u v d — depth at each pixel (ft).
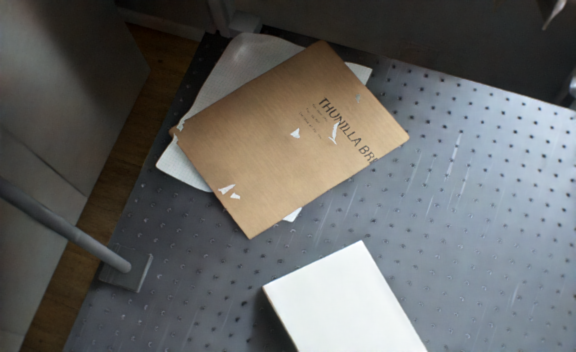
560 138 3.867
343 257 3.651
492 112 3.926
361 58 4.077
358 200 3.822
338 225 3.789
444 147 3.882
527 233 3.731
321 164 3.865
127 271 3.715
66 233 2.851
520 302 3.633
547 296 3.635
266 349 3.627
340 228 3.785
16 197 2.361
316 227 3.792
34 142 5.172
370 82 4.004
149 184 3.896
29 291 5.913
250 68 4.057
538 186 3.799
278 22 6.234
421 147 3.888
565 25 4.799
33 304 6.069
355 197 3.827
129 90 6.455
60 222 2.751
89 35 5.376
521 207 3.771
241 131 3.943
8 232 5.250
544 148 3.856
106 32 5.621
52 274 6.245
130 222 3.842
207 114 3.979
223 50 4.124
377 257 3.734
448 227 3.800
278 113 3.954
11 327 5.799
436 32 5.506
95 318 3.706
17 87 4.693
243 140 3.928
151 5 6.729
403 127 3.923
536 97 5.928
